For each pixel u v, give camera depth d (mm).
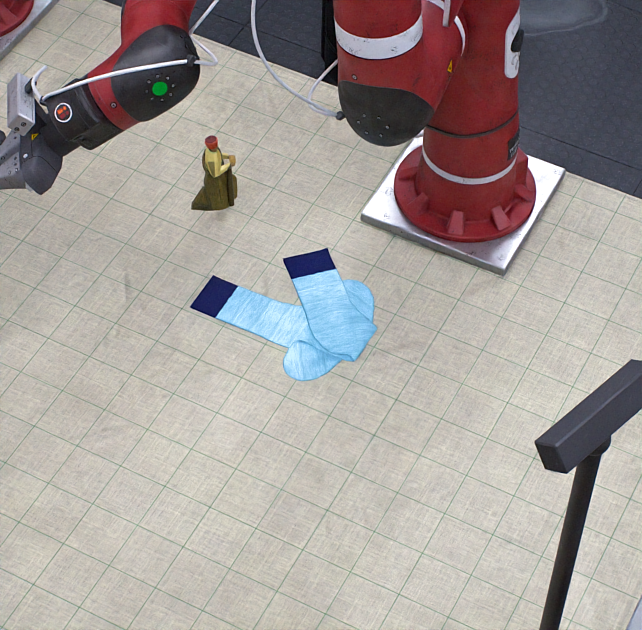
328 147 2571
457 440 2218
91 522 2123
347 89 2096
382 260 2422
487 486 2171
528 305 2372
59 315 2343
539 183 2505
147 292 2374
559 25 3984
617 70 3884
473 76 2272
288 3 4016
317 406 2249
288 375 2282
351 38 2023
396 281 2397
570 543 1492
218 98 2637
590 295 2387
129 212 2474
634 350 2323
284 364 2292
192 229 2454
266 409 2244
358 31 2008
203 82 2660
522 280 2403
